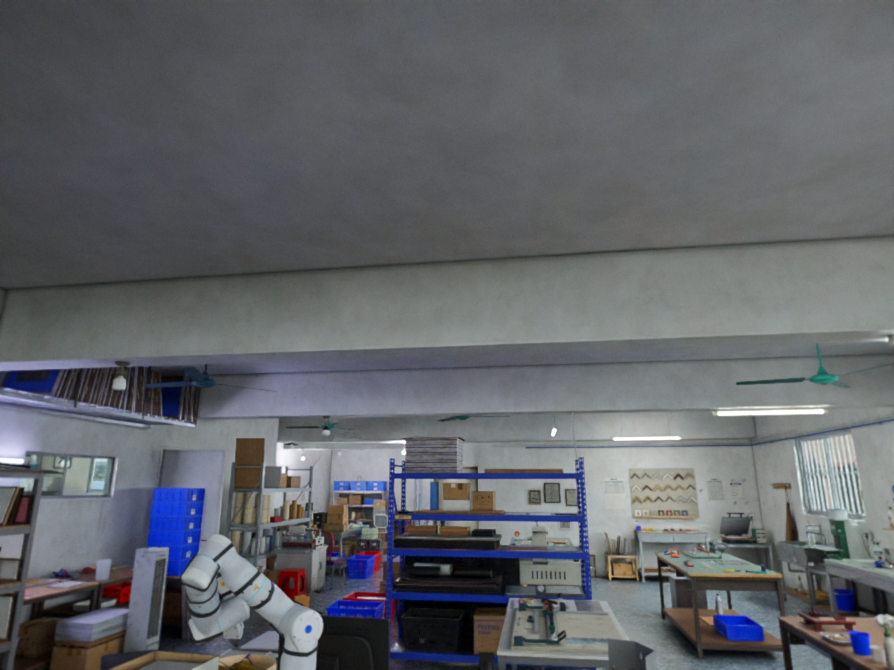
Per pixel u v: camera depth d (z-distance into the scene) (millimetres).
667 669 5311
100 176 2627
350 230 3200
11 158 2473
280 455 14360
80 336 3963
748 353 6215
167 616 6595
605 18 1725
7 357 4021
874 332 3157
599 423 11103
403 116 2199
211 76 1977
